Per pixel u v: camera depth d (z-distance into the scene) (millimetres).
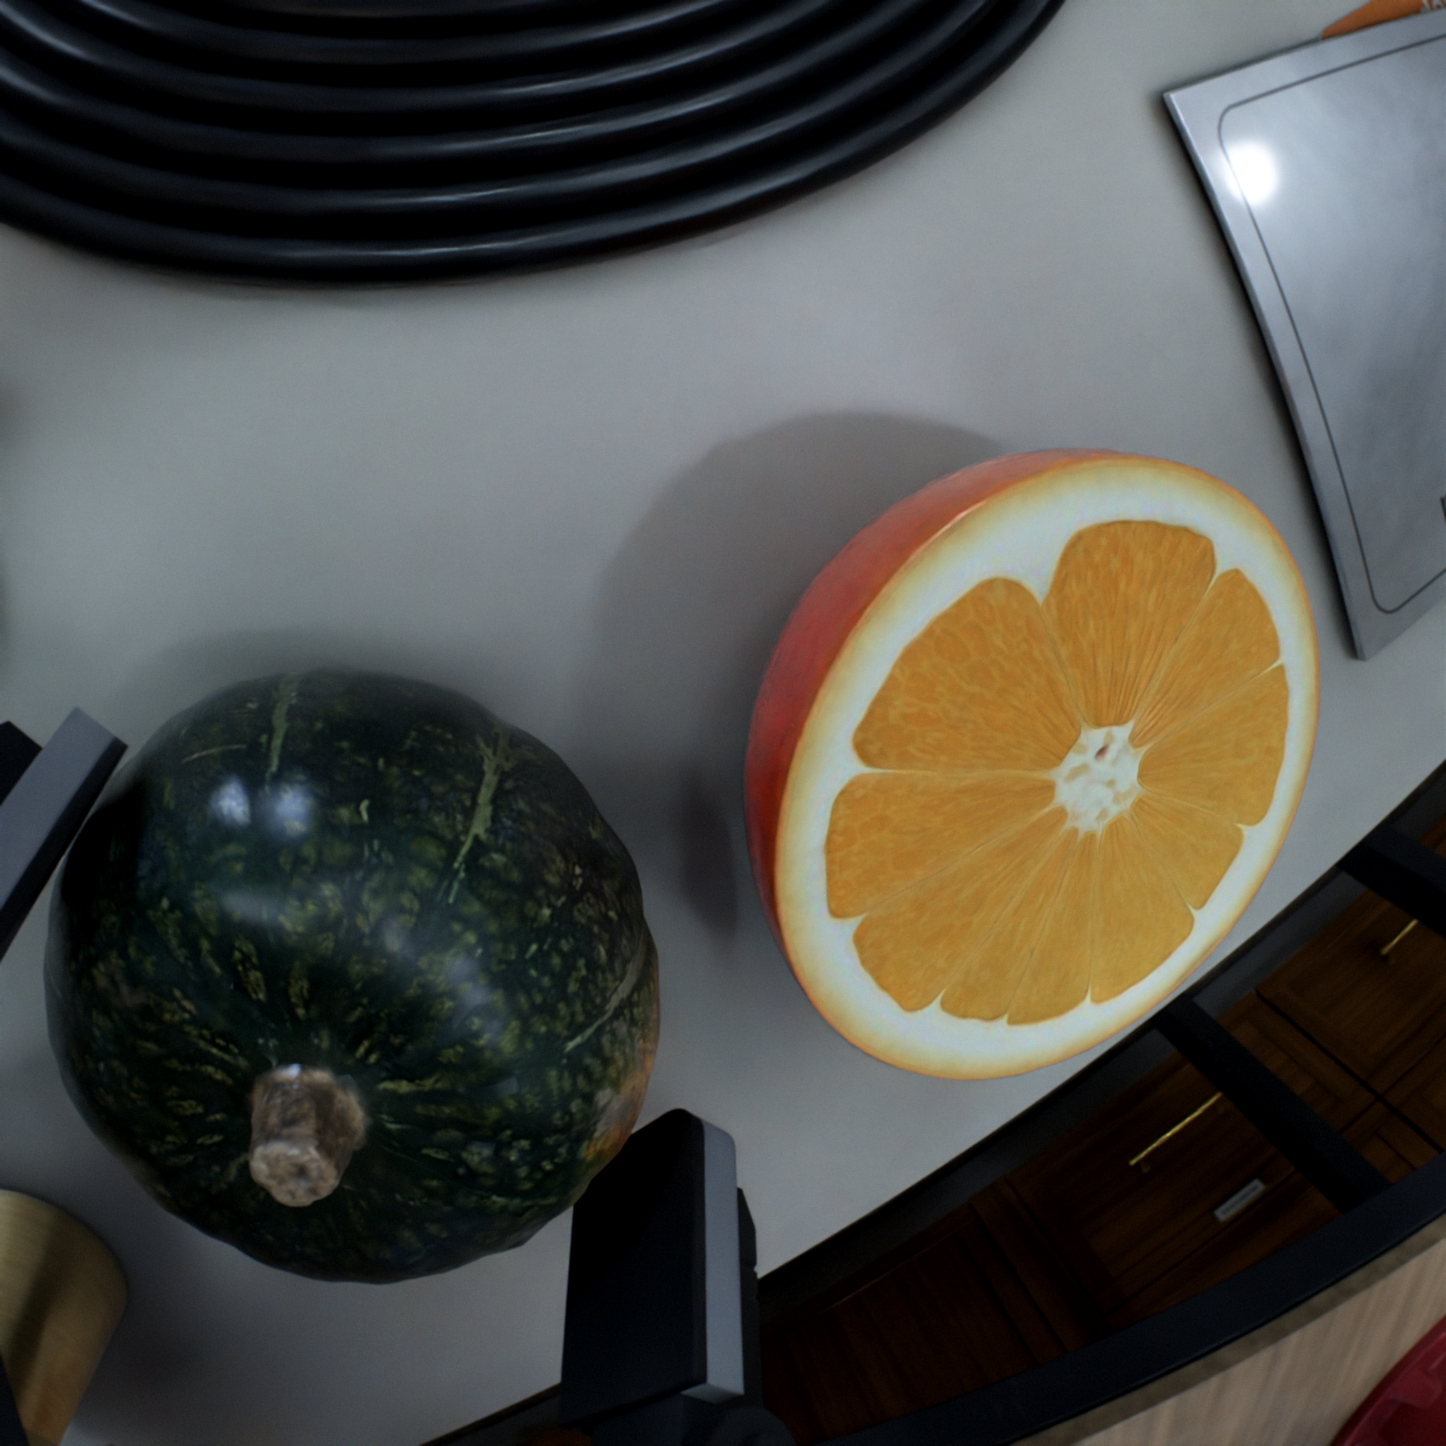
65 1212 147
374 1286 164
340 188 110
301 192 109
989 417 143
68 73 96
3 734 87
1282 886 183
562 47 110
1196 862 129
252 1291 159
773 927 113
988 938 121
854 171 124
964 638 105
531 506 133
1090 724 114
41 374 112
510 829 105
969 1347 1239
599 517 135
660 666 143
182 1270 155
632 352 130
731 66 117
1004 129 131
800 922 111
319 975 94
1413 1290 426
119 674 126
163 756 99
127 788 99
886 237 132
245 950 92
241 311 117
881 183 130
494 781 108
